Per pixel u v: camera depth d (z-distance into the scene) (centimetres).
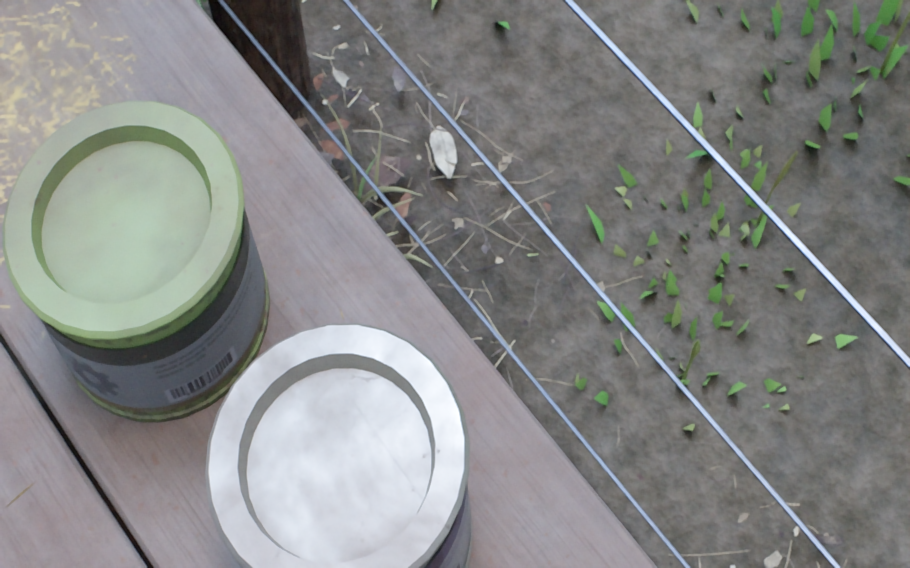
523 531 50.8
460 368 53.3
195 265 47.4
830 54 162.5
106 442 51.9
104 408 52.3
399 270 54.9
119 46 59.1
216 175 48.8
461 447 44.9
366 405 46.1
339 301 54.4
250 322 51.8
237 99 58.0
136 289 47.7
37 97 58.0
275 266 54.9
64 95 58.1
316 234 55.5
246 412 45.3
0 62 58.7
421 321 54.1
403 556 43.4
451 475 44.5
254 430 45.7
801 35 164.0
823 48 161.0
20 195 48.4
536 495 51.3
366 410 46.0
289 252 55.2
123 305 46.8
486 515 51.0
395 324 54.0
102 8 59.9
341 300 54.4
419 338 53.8
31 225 48.0
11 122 57.4
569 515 51.0
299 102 158.1
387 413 46.0
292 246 55.3
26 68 58.6
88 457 51.6
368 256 55.2
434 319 54.1
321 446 45.5
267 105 57.9
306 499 44.8
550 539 50.6
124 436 52.0
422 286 54.7
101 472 51.4
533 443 52.1
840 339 147.8
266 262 55.0
